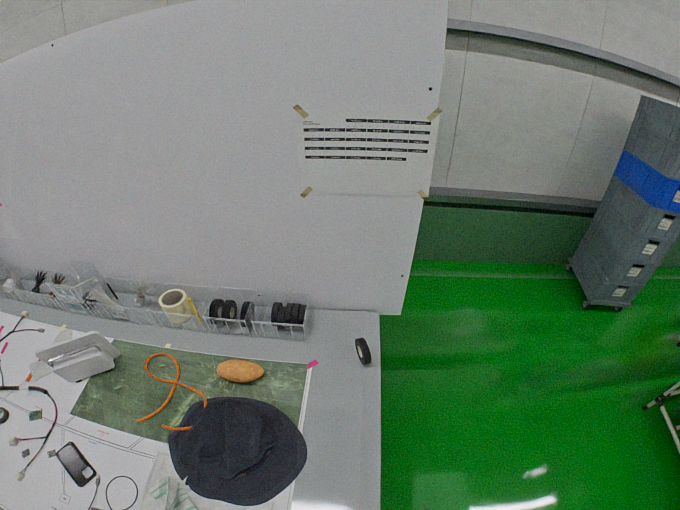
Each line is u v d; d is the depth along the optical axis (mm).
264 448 651
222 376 832
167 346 953
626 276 1899
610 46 1534
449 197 2322
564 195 2383
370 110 683
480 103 1977
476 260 2762
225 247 981
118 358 889
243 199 861
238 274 1057
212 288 1116
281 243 957
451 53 1770
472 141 2170
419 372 1844
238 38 580
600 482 1099
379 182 805
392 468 1341
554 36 1582
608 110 1855
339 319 1084
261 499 572
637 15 1318
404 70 617
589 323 2102
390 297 1088
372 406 808
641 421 1351
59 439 613
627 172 1794
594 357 1831
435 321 2197
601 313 2181
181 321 1031
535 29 1576
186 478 588
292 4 530
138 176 821
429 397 1694
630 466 1126
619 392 1564
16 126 694
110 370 843
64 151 762
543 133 2061
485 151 2211
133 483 561
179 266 1053
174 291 1044
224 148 761
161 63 612
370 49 592
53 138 732
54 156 773
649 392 1511
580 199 2369
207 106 688
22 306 1035
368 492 603
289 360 937
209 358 925
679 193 1413
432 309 2297
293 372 898
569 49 1508
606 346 1898
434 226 2550
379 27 558
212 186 837
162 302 999
